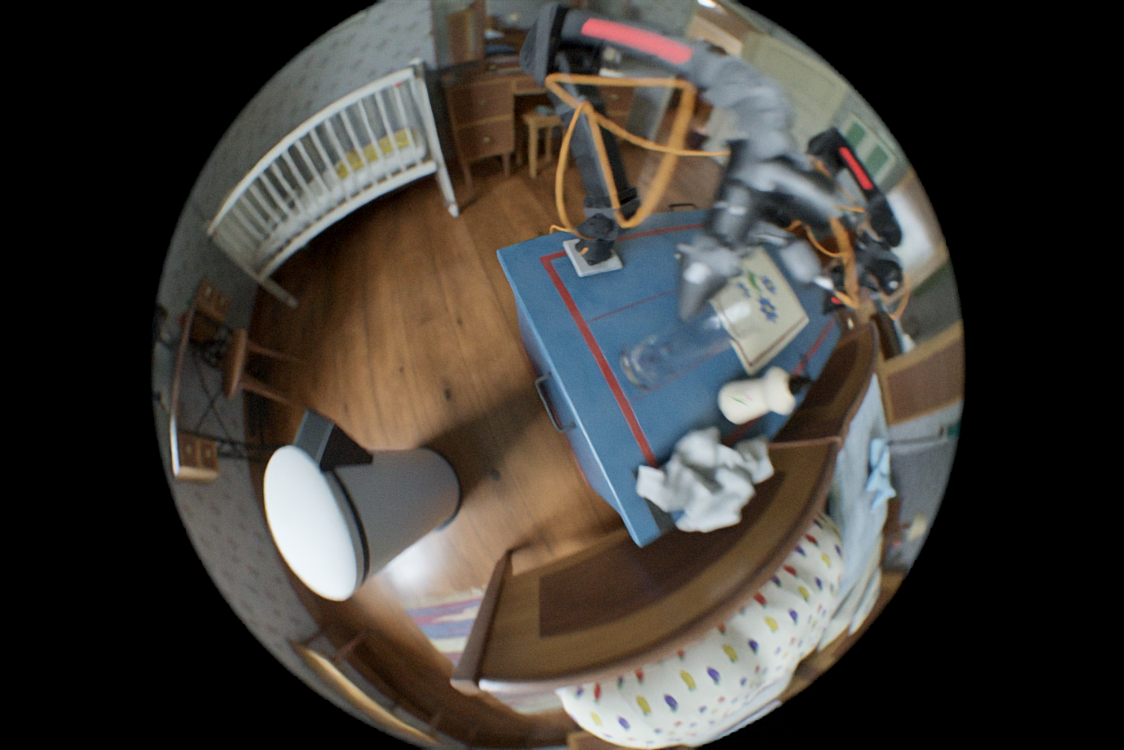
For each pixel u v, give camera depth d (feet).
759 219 0.473
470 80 1.776
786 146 0.239
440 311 3.212
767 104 0.182
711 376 1.252
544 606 1.130
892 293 0.351
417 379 2.910
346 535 0.724
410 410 2.786
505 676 0.491
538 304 1.306
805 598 0.378
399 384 2.868
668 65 0.269
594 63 0.454
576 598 1.131
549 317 1.287
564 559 1.753
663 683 0.365
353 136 1.383
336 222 3.662
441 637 1.758
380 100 1.148
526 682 0.443
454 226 3.721
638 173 4.700
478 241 3.628
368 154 2.124
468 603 2.062
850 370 1.411
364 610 1.672
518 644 0.773
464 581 2.182
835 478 1.101
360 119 1.862
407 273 3.377
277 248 1.891
